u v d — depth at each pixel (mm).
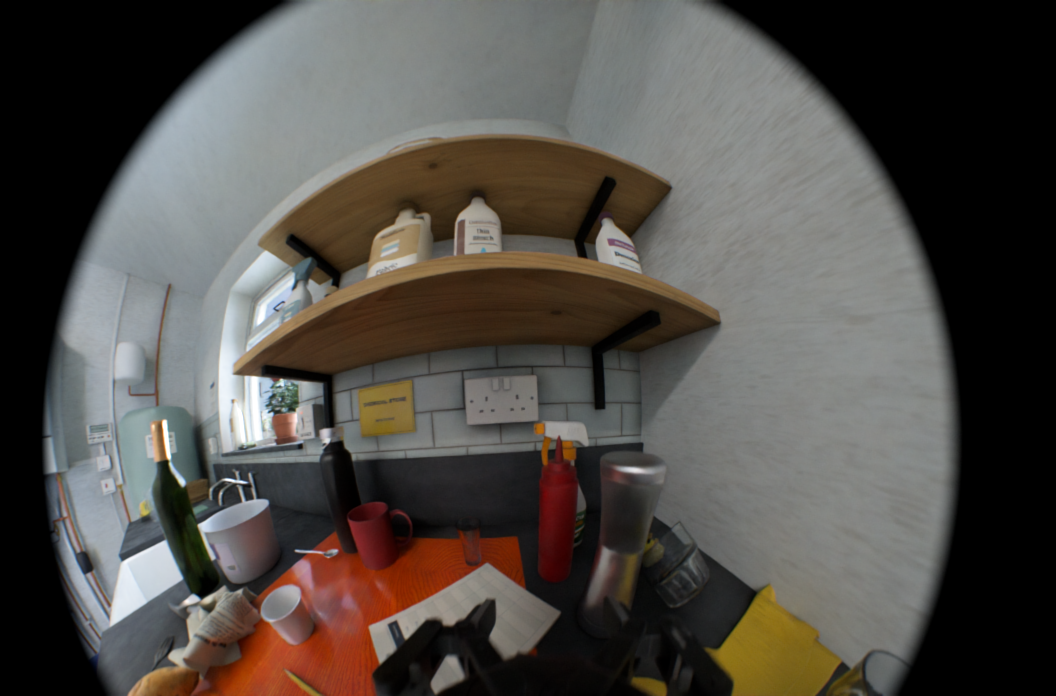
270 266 341
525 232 333
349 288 142
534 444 417
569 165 146
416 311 209
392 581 246
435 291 175
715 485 205
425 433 406
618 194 181
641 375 398
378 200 177
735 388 158
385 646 133
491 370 393
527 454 407
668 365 303
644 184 136
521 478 414
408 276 145
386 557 275
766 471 110
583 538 346
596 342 356
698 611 122
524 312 244
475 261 146
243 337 431
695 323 187
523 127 236
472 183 193
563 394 404
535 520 430
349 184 116
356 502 312
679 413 290
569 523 233
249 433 545
